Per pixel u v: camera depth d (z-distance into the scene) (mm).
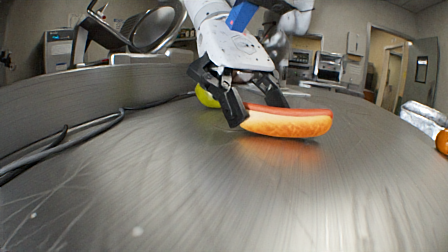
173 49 604
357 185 111
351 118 321
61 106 173
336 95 749
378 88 3059
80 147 147
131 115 260
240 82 244
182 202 97
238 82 242
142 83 311
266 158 152
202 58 194
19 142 115
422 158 144
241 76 222
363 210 86
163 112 282
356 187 109
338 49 2146
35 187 77
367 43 1879
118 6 2012
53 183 89
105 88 238
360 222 77
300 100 476
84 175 107
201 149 163
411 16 1241
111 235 66
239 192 109
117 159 135
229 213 91
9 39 632
